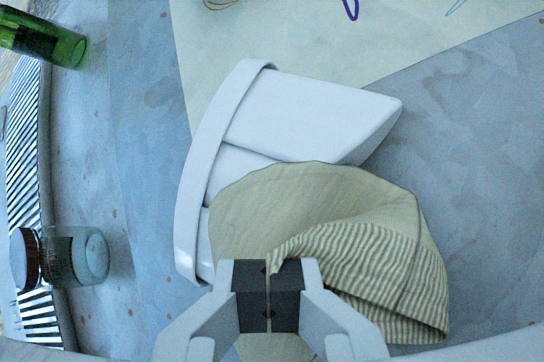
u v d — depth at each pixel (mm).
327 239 104
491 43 138
